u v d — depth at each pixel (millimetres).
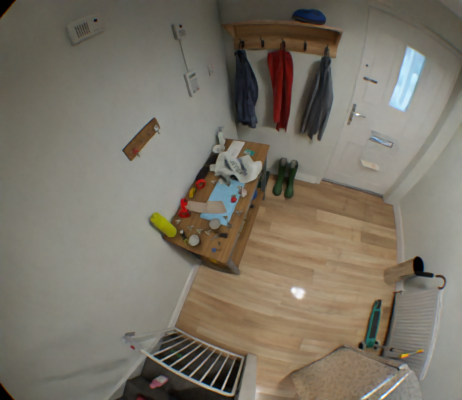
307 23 589
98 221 552
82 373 297
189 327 1334
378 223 1674
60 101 266
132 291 794
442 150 820
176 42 611
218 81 1149
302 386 695
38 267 269
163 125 795
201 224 1043
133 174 699
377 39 575
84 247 488
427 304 629
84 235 486
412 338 585
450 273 539
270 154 1961
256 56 1045
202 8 603
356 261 1498
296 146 1721
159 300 1081
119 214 663
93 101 389
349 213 1803
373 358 587
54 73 194
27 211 238
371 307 1198
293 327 1259
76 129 367
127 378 605
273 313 1360
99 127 457
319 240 1688
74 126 355
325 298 1361
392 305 1135
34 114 192
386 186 1703
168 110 789
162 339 1104
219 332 1299
